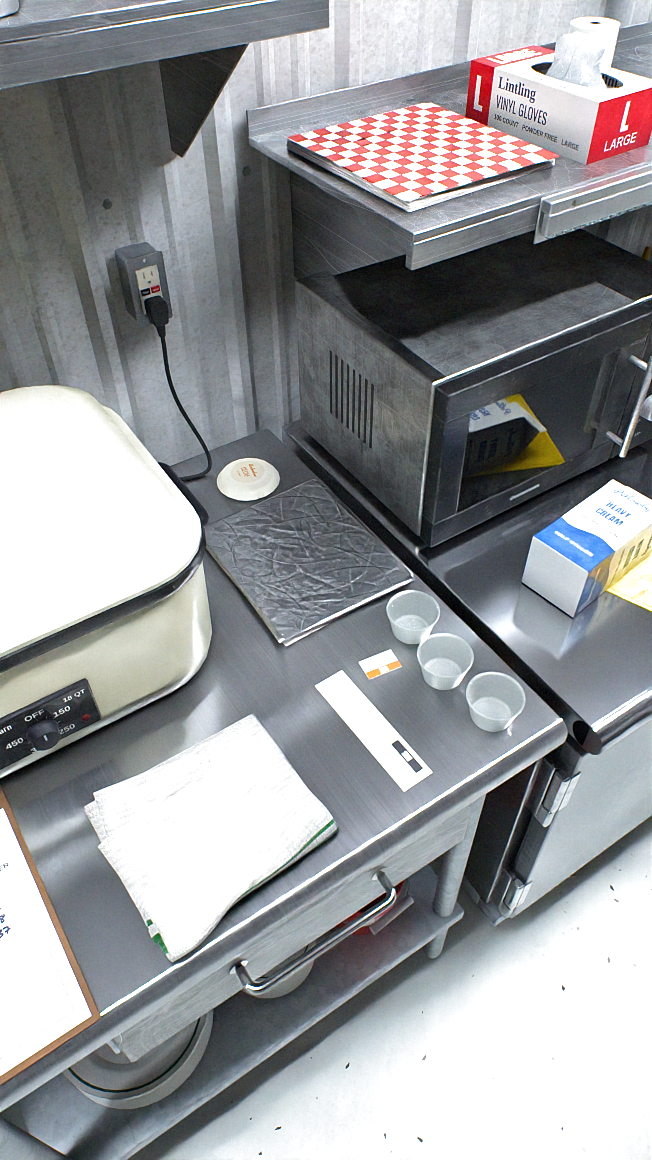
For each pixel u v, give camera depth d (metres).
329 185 1.029
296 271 1.332
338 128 1.127
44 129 1.014
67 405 0.985
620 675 1.064
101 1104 1.276
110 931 0.847
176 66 0.991
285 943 0.959
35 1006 0.795
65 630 0.843
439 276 1.232
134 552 0.864
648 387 1.188
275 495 1.326
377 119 1.150
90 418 0.968
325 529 1.250
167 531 0.893
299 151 1.092
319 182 1.045
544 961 1.679
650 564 1.202
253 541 1.234
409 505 1.215
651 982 1.648
